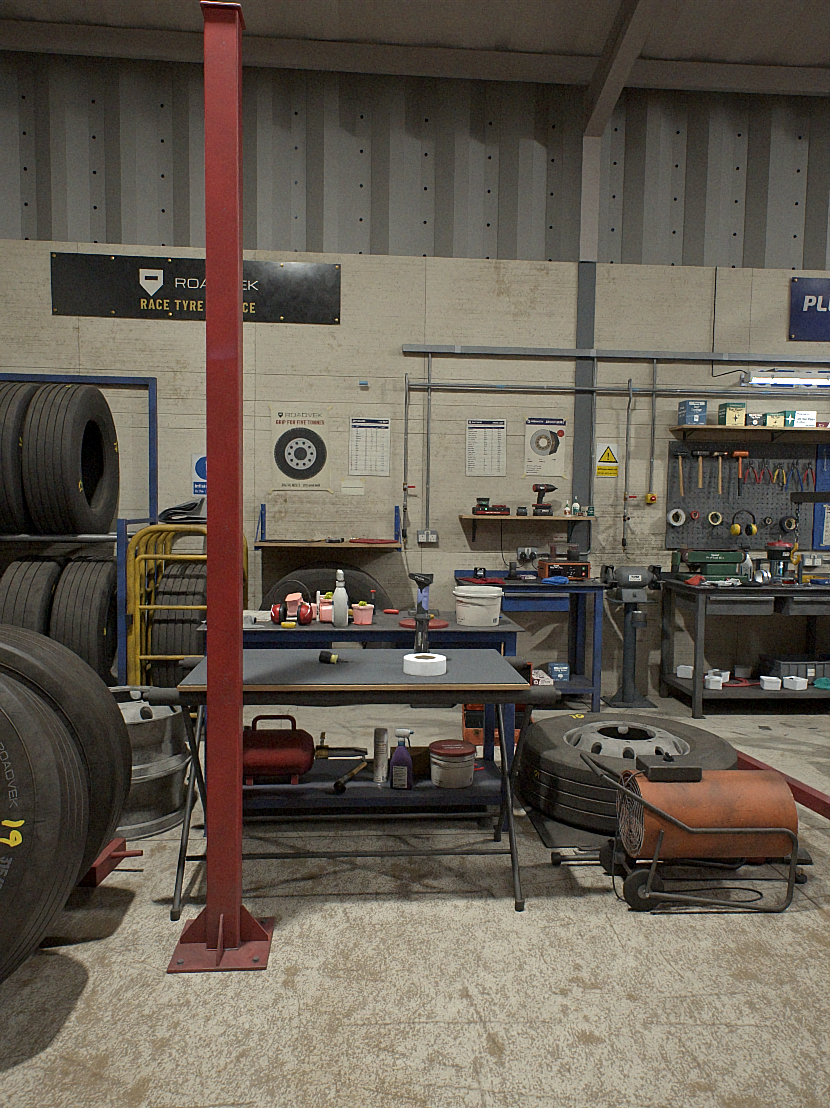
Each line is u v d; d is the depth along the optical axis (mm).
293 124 5847
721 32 5556
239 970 2494
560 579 5550
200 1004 2330
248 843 3416
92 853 2607
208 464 2489
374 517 5945
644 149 5975
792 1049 2181
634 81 5715
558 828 3594
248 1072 2059
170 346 5759
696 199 6060
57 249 5660
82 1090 1994
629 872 3025
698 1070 2092
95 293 5682
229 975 2472
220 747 2547
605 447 6042
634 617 5706
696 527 6115
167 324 5748
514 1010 2321
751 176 6108
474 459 5971
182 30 5476
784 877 3183
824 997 2413
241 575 2574
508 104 5921
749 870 3237
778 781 2992
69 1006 2317
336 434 5886
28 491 4779
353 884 3063
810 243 6169
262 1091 1994
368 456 5909
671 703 5947
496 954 2605
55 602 4866
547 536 6055
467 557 6020
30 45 5394
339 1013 2296
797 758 4692
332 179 5809
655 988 2438
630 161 6025
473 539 6000
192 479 5821
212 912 2577
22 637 2689
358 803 3520
